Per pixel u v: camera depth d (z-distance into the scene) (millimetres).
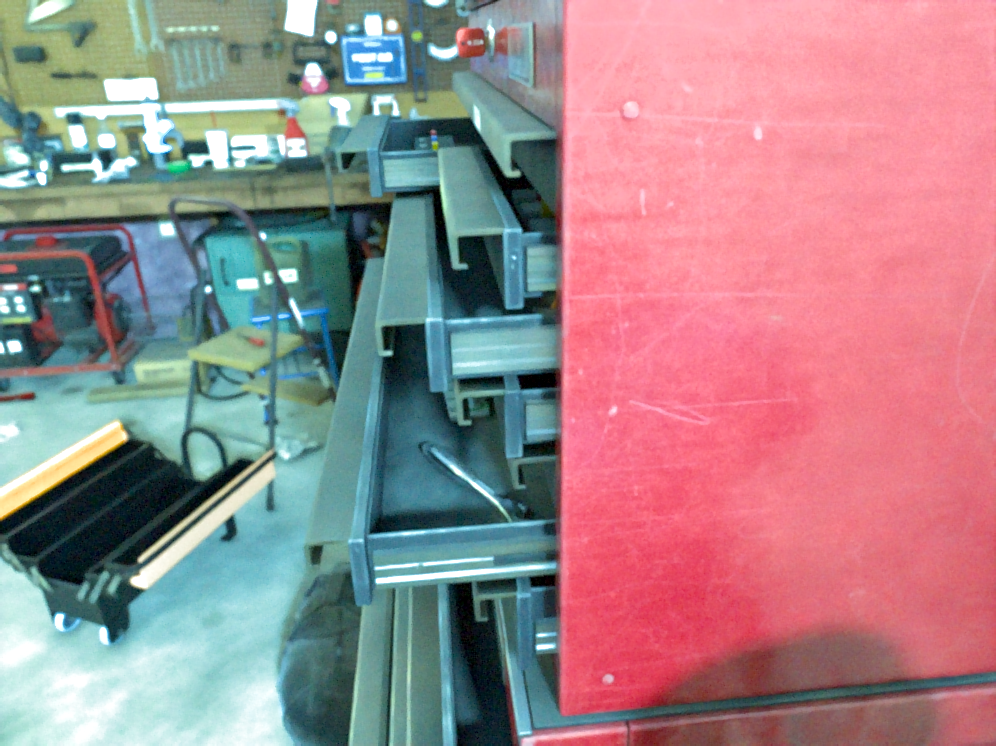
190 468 2455
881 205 363
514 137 359
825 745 505
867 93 341
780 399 402
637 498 420
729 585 452
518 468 456
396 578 463
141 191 3097
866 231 368
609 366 384
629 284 367
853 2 325
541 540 462
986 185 365
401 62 3564
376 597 885
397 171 669
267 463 2201
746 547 442
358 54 3532
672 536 433
